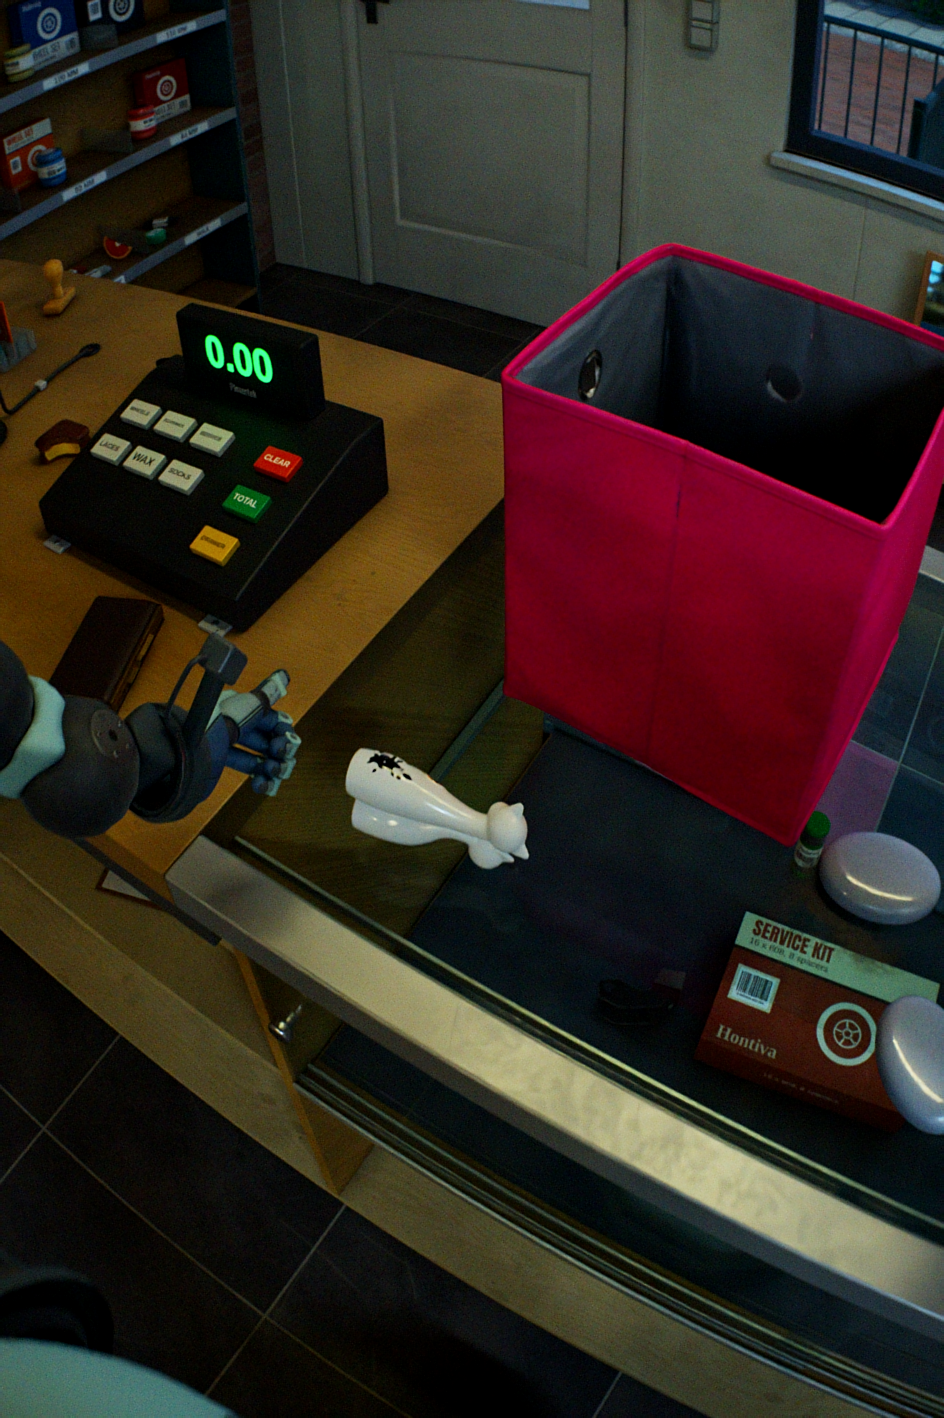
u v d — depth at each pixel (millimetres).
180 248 2884
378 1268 1420
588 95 2605
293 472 948
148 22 2589
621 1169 605
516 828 697
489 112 2806
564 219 2917
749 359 822
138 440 1020
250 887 743
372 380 1196
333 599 942
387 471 1028
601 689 780
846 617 597
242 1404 1270
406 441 1106
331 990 689
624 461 634
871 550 558
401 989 686
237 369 996
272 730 691
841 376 775
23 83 2201
